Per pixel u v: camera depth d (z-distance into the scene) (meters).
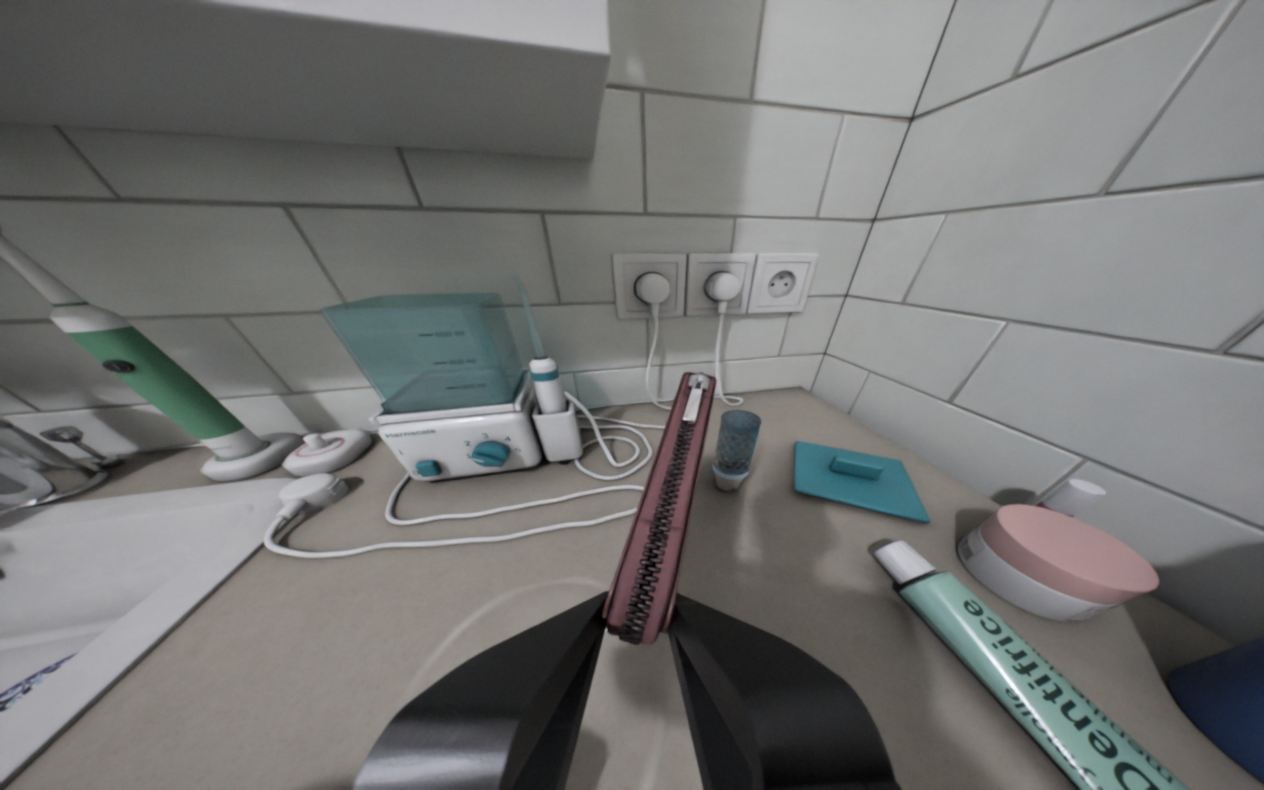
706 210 0.314
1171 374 0.188
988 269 0.266
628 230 0.309
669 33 0.236
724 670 0.056
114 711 0.143
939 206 0.294
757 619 0.179
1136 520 0.209
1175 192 0.179
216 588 0.195
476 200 0.269
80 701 0.144
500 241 0.291
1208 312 0.174
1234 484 0.174
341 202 0.251
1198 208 0.173
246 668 0.158
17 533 0.232
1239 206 0.162
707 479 0.291
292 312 0.289
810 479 0.278
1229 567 0.179
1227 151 0.163
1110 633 0.173
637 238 0.316
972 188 0.268
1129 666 0.159
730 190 0.308
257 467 0.292
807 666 0.056
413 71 0.139
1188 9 0.169
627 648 0.166
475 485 0.283
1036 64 0.223
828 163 0.314
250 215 0.244
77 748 0.132
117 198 0.225
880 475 0.283
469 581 0.200
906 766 0.128
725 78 0.258
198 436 0.270
